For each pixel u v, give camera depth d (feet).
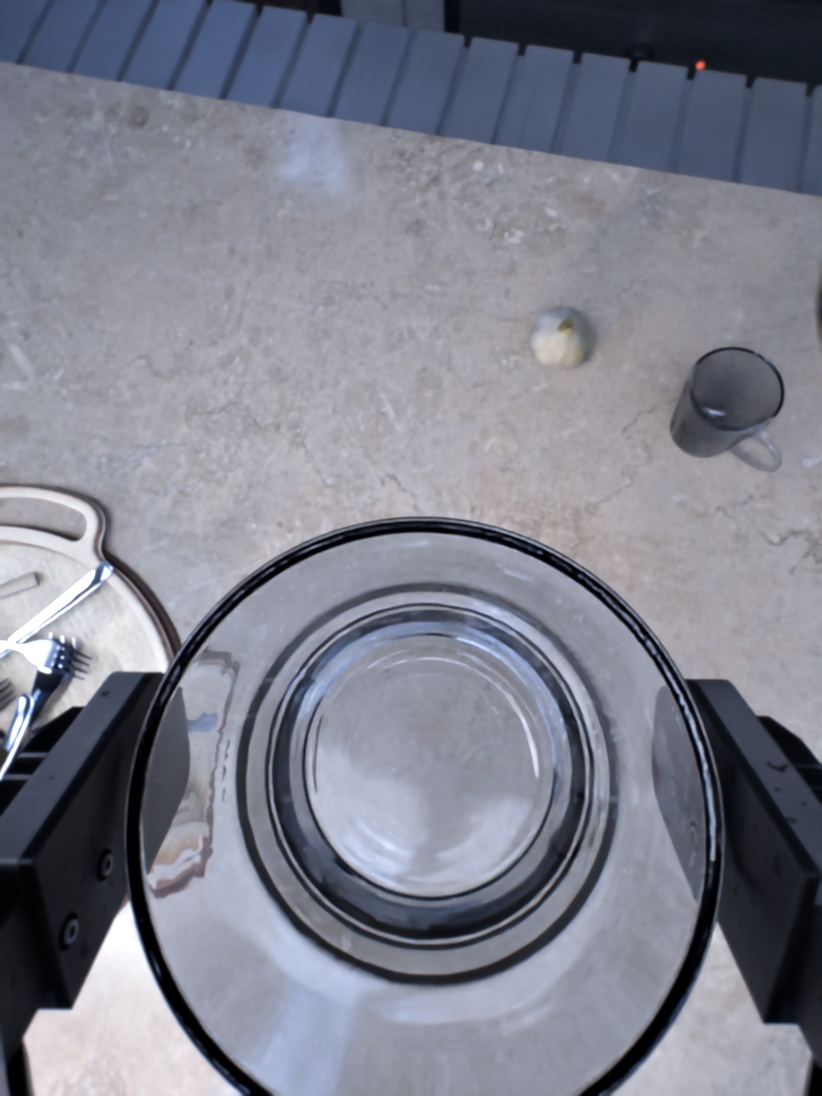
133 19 2.287
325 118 2.125
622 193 1.997
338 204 2.033
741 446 1.762
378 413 1.835
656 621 1.647
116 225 2.047
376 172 2.059
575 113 2.096
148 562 1.747
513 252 1.958
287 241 2.004
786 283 1.889
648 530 1.711
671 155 2.042
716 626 1.637
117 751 0.287
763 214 1.955
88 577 1.674
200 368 1.898
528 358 1.861
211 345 1.917
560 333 1.746
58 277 2.004
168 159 2.108
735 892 0.271
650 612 1.653
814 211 1.950
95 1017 1.467
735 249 1.927
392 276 1.954
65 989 0.249
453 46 2.193
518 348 1.871
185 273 1.989
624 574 1.682
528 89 2.130
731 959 1.443
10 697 1.651
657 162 2.031
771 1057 1.393
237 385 1.878
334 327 1.916
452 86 2.198
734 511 1.714
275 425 1.839
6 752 1.535
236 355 1.905
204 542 1.755
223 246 2.009
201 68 2.215
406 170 2.056
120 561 1.751
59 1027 1.465
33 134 2.159
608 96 2.108
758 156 2.020
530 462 1.776
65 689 1.650
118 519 1.783
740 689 1.594
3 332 1.959
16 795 0.271
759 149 2.027
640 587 1.671
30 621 1.701
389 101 2.173
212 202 2.055
